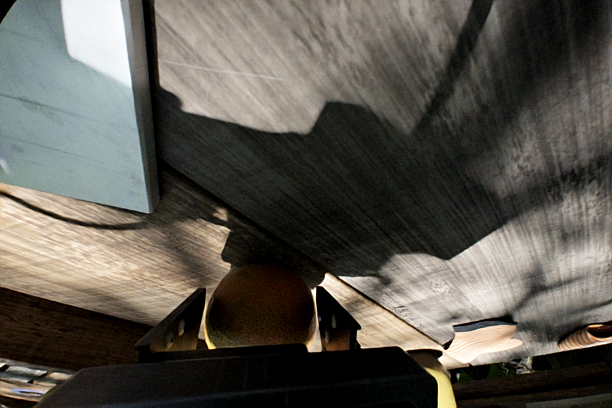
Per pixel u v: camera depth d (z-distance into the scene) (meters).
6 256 0.178
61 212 0.148
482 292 0.240
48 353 0.217
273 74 0.096
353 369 0.075
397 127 0.113
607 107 0.109
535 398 1.072
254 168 0.128
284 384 0.066
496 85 0.101
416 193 0.143
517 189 0.143
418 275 0.212
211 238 0.170
